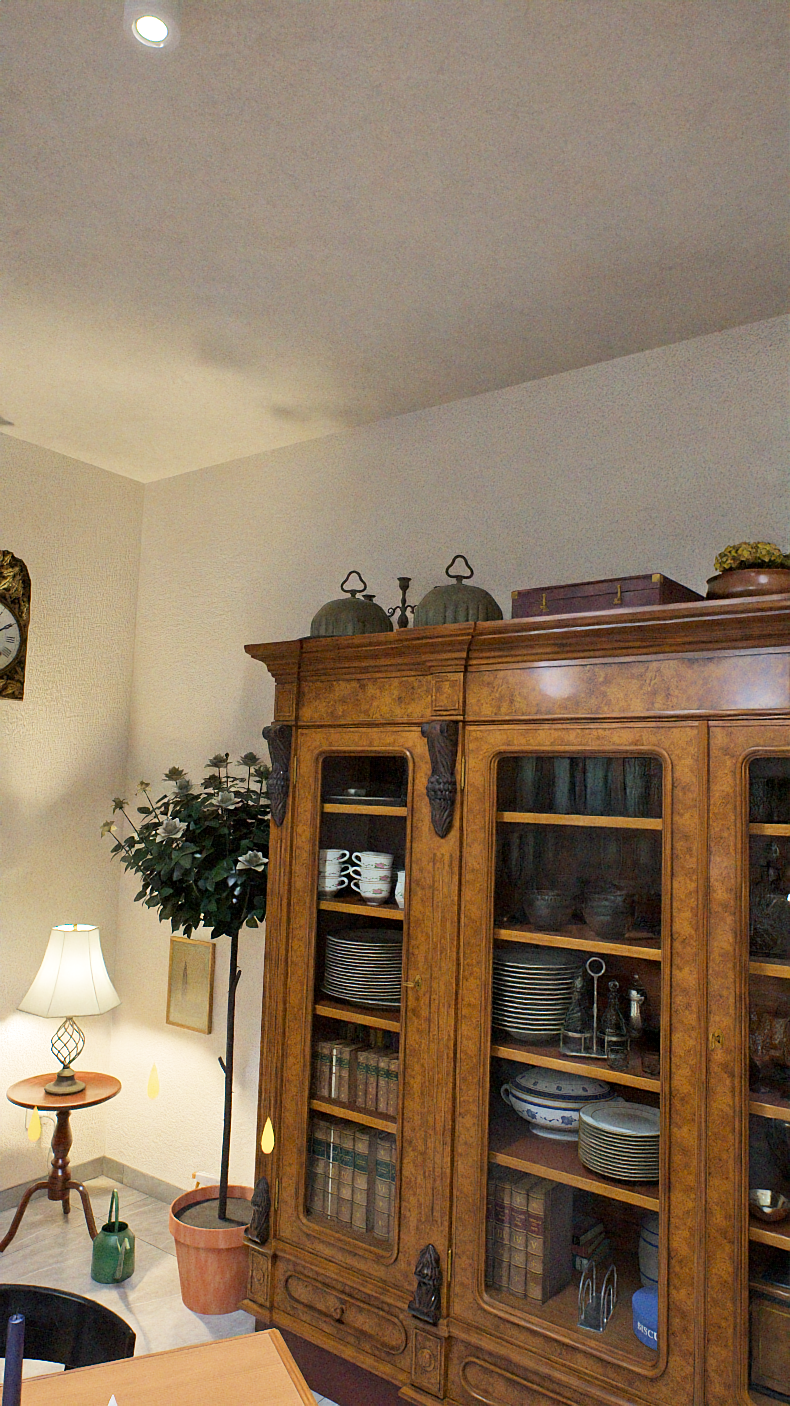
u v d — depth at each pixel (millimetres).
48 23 1462
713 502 2326
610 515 2491
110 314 2379
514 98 1591
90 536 3497
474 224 1951
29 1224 3036
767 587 1829
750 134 1656
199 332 2459
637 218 1911
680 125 1641
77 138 1726
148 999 3397
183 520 3547
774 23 1415
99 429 3160
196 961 3248
